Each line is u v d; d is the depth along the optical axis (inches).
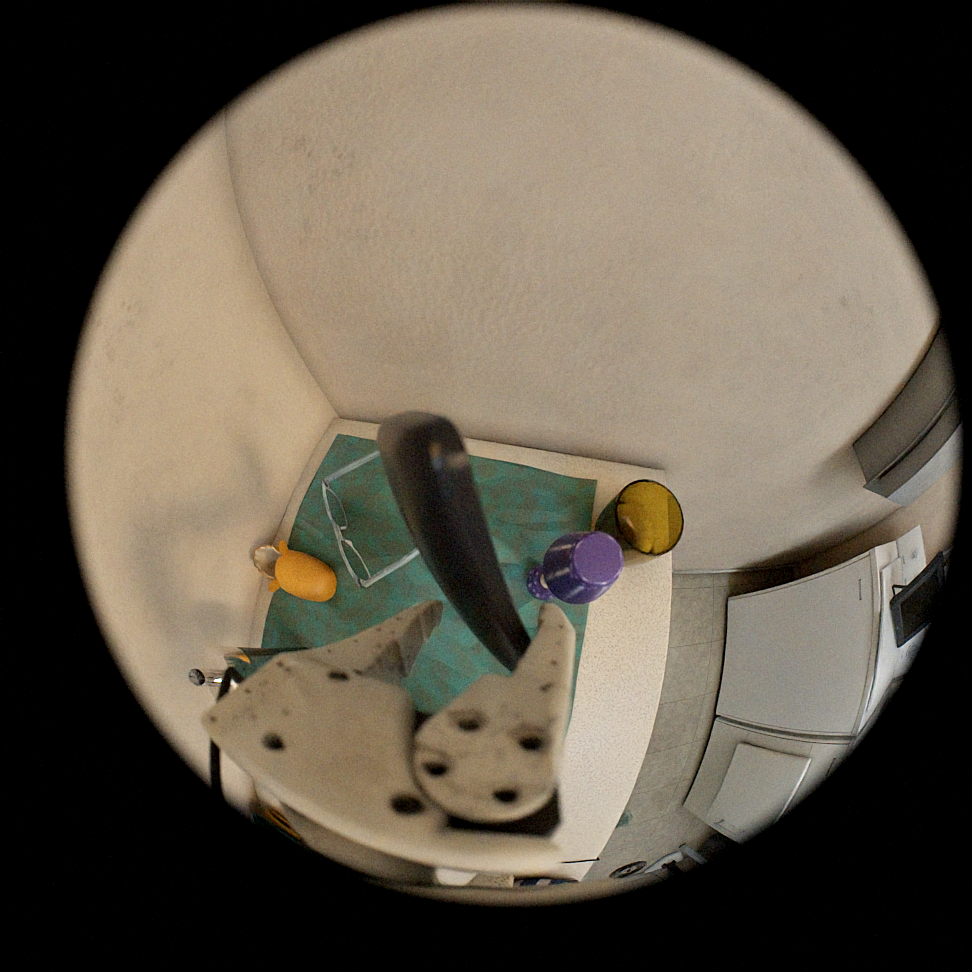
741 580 39.30
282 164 2.29
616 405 10.74
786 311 4.62
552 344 8.86
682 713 25.36
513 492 12.42
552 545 5.94
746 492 14.36
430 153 3.55
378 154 3.30
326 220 4.94
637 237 5.01
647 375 9.02
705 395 8.95
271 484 10.13
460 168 4.03
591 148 3.14
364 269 6.85
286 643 7.22
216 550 6.06
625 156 3.10
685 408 9.85
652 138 2.37
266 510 9.75
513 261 6.47
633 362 8.71
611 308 7.17
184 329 3.34
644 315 7.04
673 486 15.48
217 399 6.07
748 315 5.54
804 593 18.37
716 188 2.83
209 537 5.74
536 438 13.87
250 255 5.10
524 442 14.38
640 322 7.29
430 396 12.43
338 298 7.87
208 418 5.72
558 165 3.76
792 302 4.23
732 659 27.51
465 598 2.32
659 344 7.76
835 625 9.61
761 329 5.67
